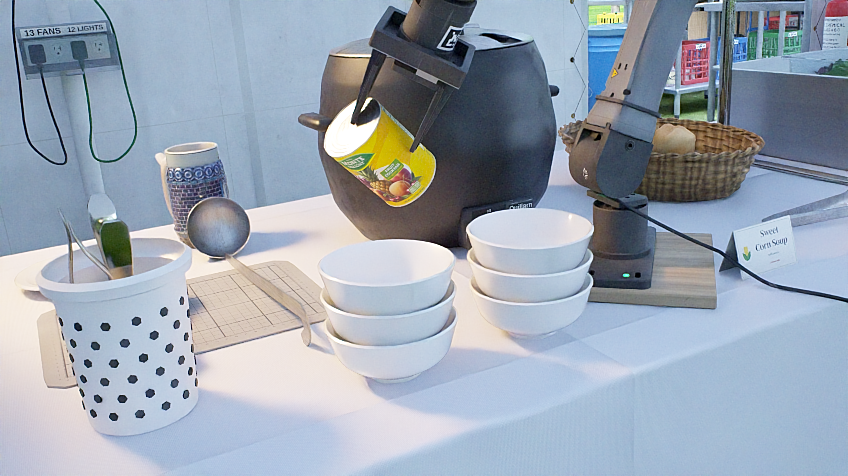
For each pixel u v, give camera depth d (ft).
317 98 7.769
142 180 7.174
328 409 2.133
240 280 3.122
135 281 1.918
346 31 7.731
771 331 2.470
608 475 2.273
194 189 3.465
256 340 2.591
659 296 2.617
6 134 6.582
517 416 2.055
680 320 2.517
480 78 3.030
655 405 2.295
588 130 2.857
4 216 6.715
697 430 2.416
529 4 8.647
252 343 2.570
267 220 3.955
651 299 2.629
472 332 2.537
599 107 2.795
